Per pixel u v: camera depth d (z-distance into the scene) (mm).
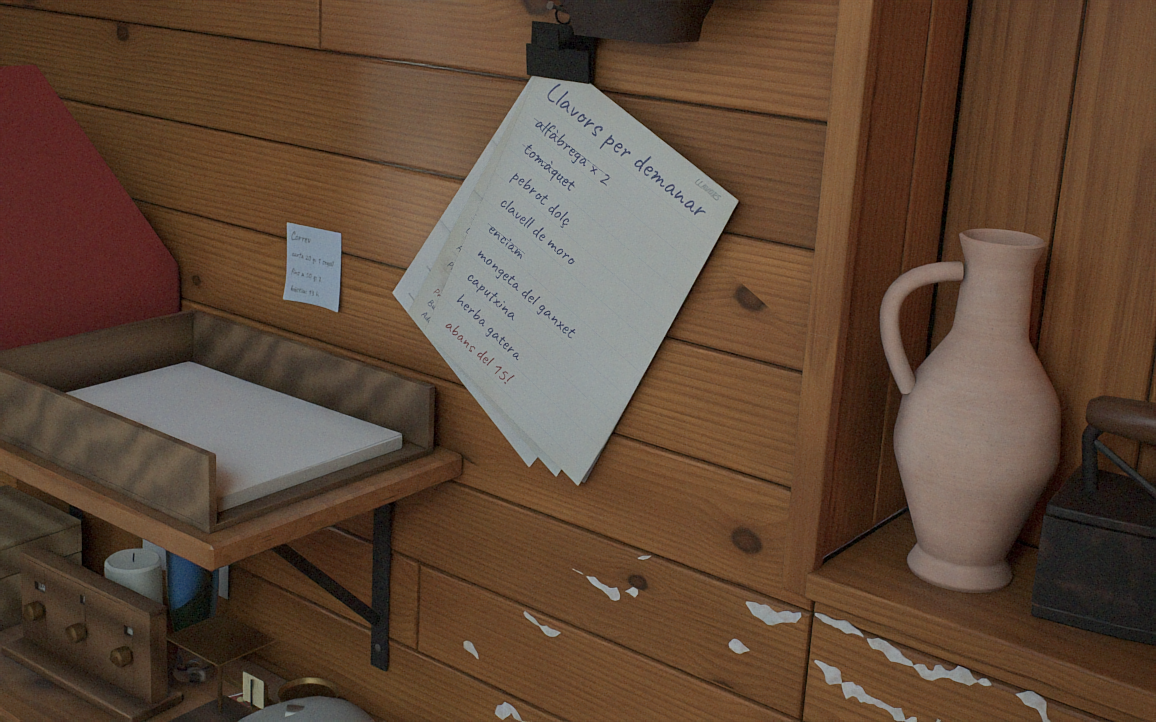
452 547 1391
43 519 1702
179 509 1181
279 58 1424
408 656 1457
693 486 1202
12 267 1415
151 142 1573
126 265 1517
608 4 1092
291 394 1455
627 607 1269
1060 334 1154
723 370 1165
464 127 1291
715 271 1154
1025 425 1058
